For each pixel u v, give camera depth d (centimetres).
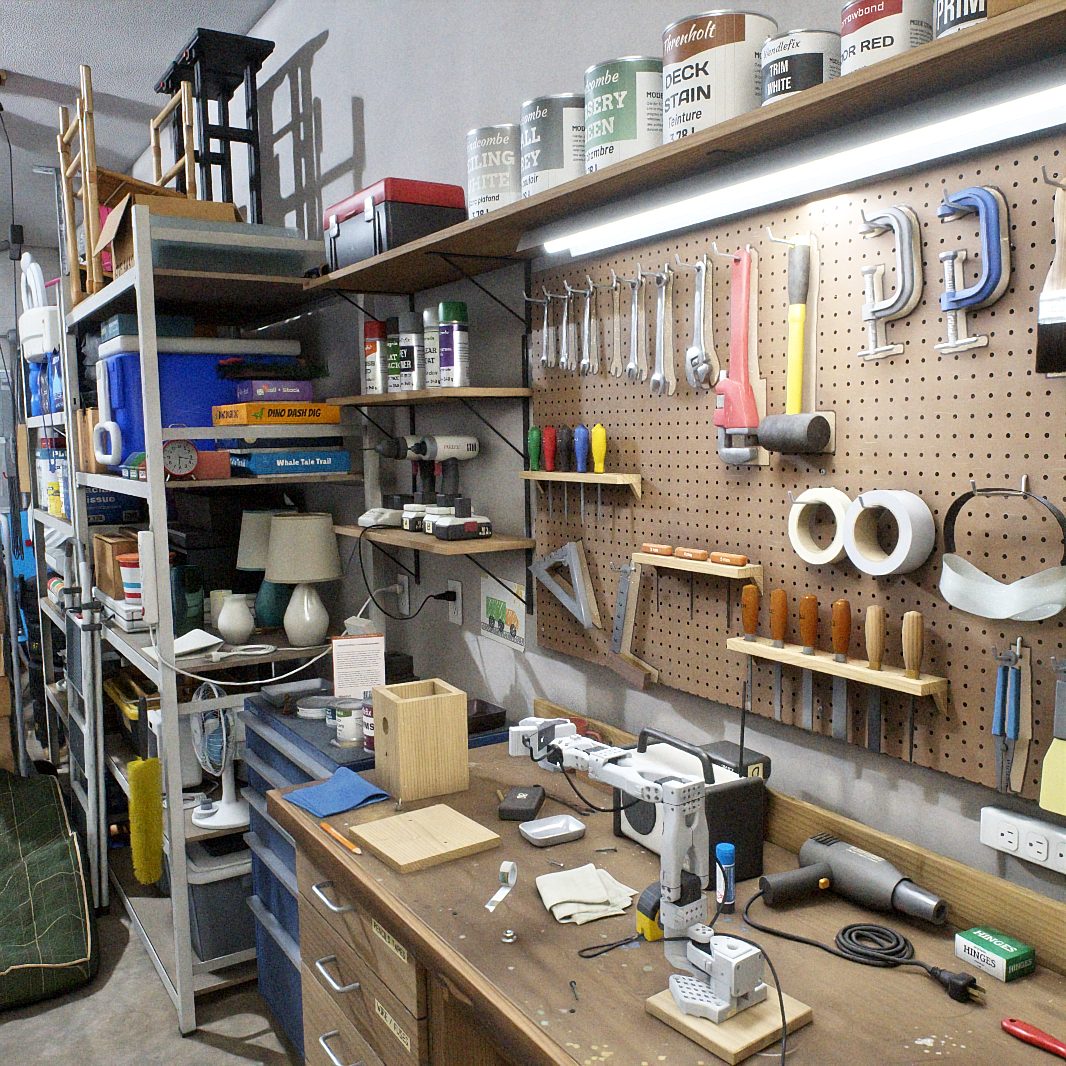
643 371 188.4
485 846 168.2
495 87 233.9
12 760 415.4
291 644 302.1
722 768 161.1
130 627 324.1
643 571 192.7
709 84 145.6
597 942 137.3
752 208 168.5
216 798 308.7
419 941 141.0
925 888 143.3
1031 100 110.2
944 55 105.2
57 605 456.0
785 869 158.7
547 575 216.7
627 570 193.0
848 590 151.3
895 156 133.3
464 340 230.2
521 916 145.1
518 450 232.1
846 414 149.2
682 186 152.2
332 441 295.5
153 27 372.0
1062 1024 116.6
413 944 142.7
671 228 172.5
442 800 191.3
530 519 234.5
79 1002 293.1
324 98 320.8
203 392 317.4
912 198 137.2
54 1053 268.9
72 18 362.6
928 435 137.7
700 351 171.2
